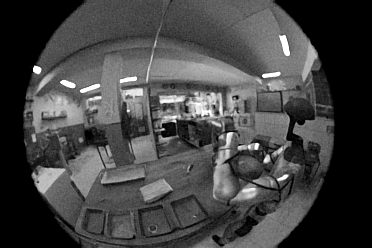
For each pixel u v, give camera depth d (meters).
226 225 0.472
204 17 0.846
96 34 0.593
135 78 3.736
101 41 0.881
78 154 2.333
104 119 1.344
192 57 2.089
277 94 1.008
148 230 0.166
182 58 2.126
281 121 0.959
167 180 0.512
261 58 1.844
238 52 1.993
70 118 2.310
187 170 0.591
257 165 0.449
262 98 1.390
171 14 0.786
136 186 0.445
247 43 1.368
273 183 0.093
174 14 0.792
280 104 0.992
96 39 0.727
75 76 1.393
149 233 0.152
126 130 1.684
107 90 1.297
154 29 1.170
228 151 0.196
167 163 0.725
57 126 1.291
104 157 2.446
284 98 2.826
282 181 0.078
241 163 0.539
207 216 0.223
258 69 2.844
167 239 0.134
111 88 1.326
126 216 0.214
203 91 7.067
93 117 3.971
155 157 2.530
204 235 0.418
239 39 1.324
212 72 4.183
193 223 0.189
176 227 0.193
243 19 0.568
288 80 2.126
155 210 0.280
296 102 0.094
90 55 0.871
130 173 0.574
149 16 0.747
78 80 1.723
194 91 6.734
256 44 1.233
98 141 1.586
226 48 1.929
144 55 1.690
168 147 3.233
